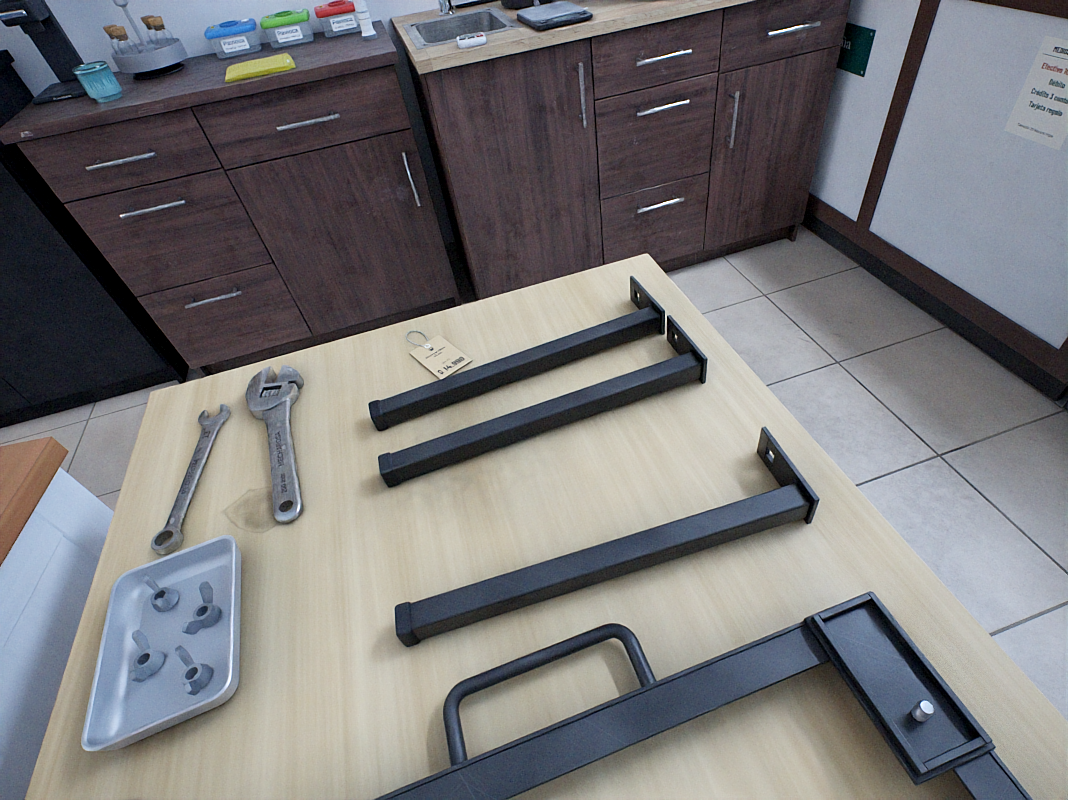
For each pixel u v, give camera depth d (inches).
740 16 63.34
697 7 60.75
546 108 63.27
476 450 19.50
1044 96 52.63
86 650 16.36
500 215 69.88
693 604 15.28
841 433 61.43
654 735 12.40
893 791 12.00
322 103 61.41
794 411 64.37
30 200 60.65
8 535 22.18
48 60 62.15
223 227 66.48
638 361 22.39
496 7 69.54
